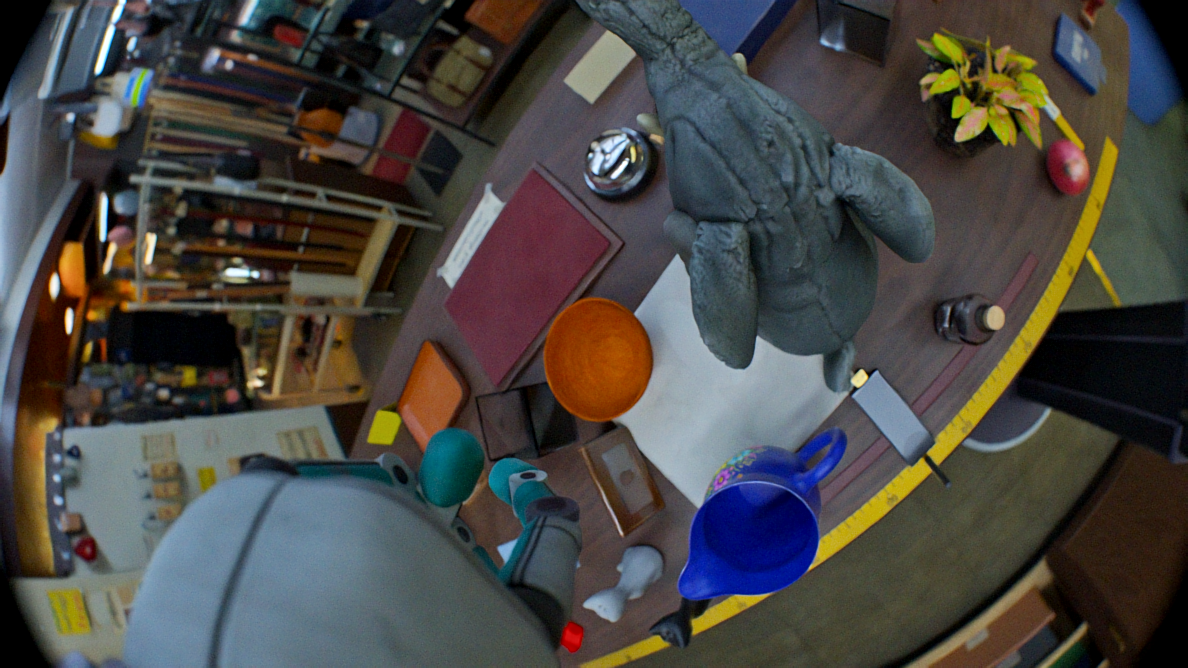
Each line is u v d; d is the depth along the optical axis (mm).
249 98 1520
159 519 753
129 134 1177
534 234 464
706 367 373
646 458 408
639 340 390
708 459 372
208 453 1185
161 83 911
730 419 361
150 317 4631
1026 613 464
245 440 1398
